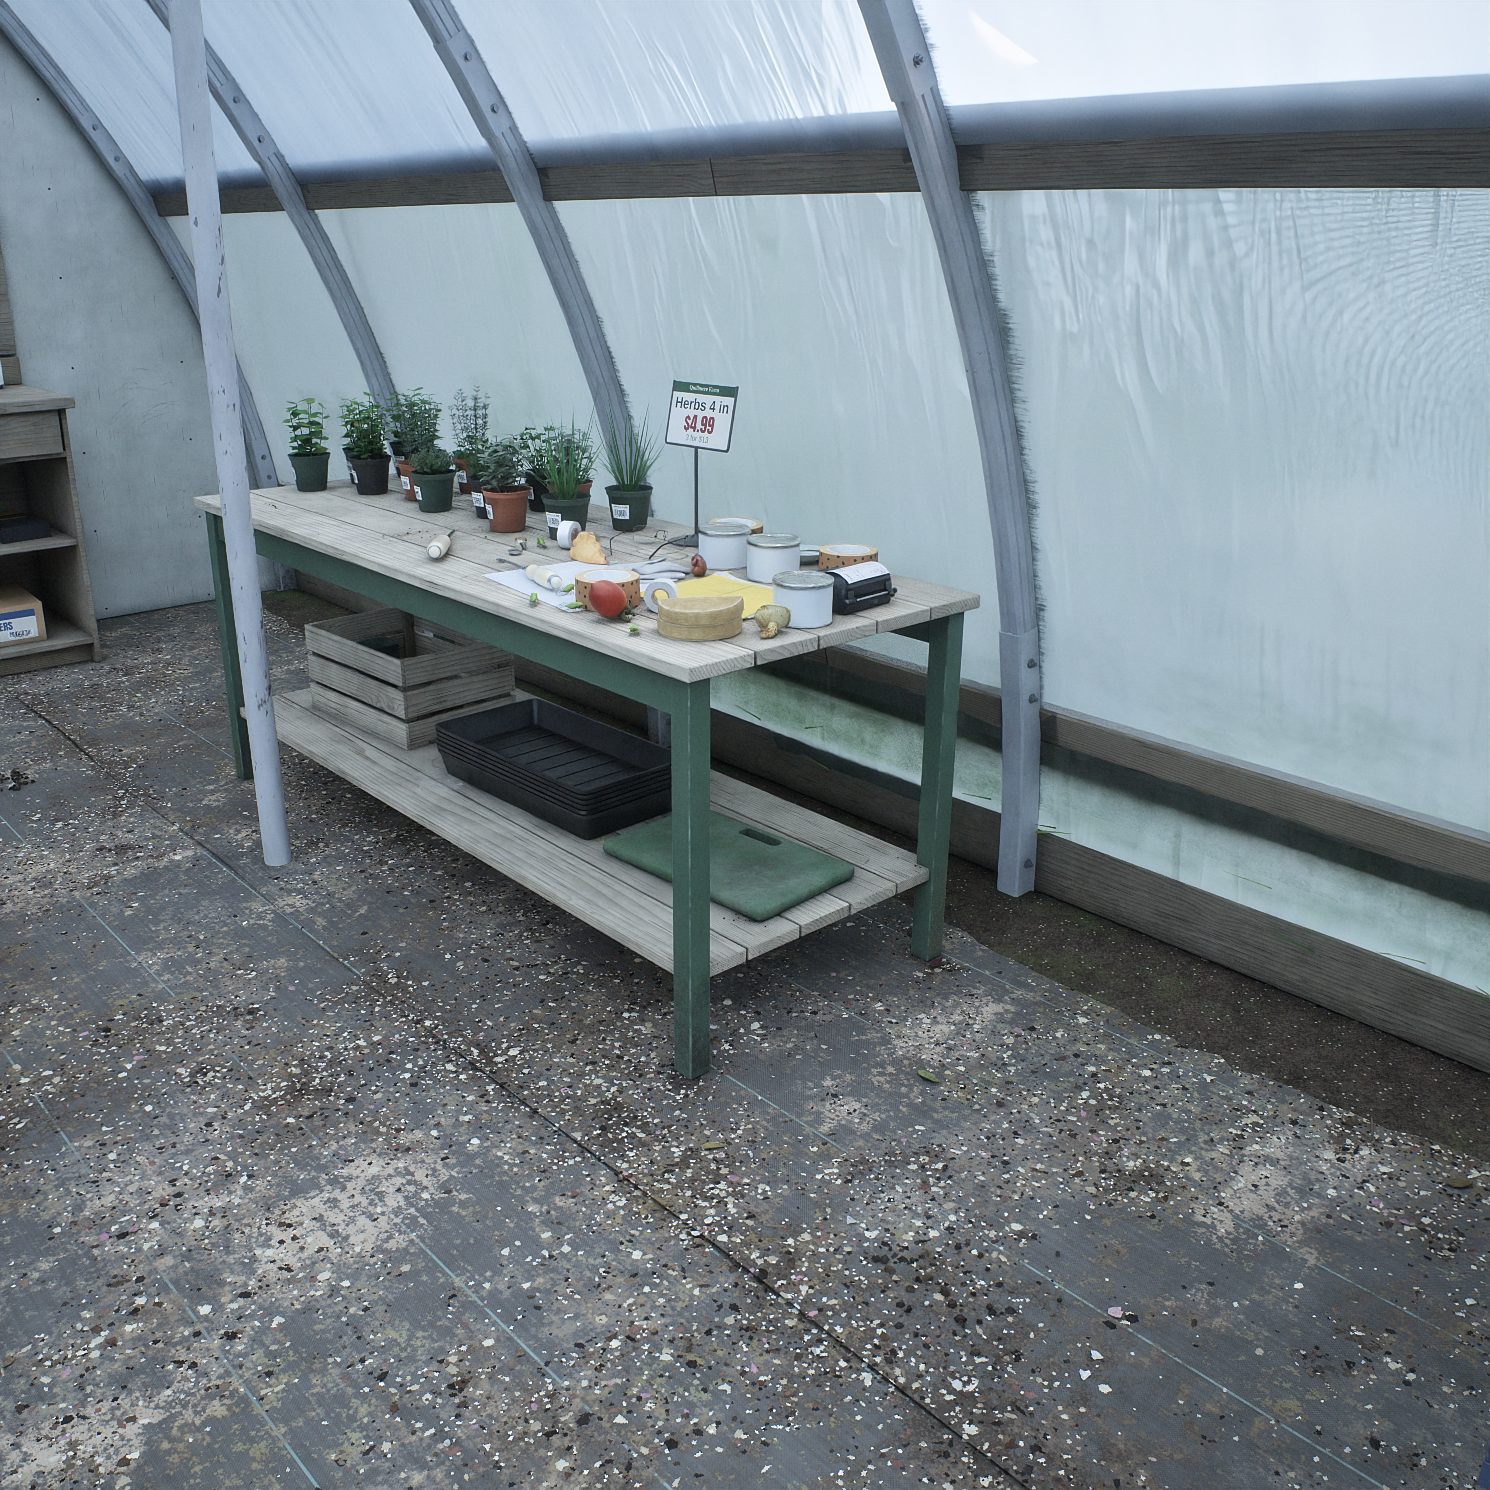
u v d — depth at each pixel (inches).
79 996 100.35
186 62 99.37
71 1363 67.10
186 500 203.76
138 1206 78.49
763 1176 82.08
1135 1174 82.42
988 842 121.00
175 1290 72.17
